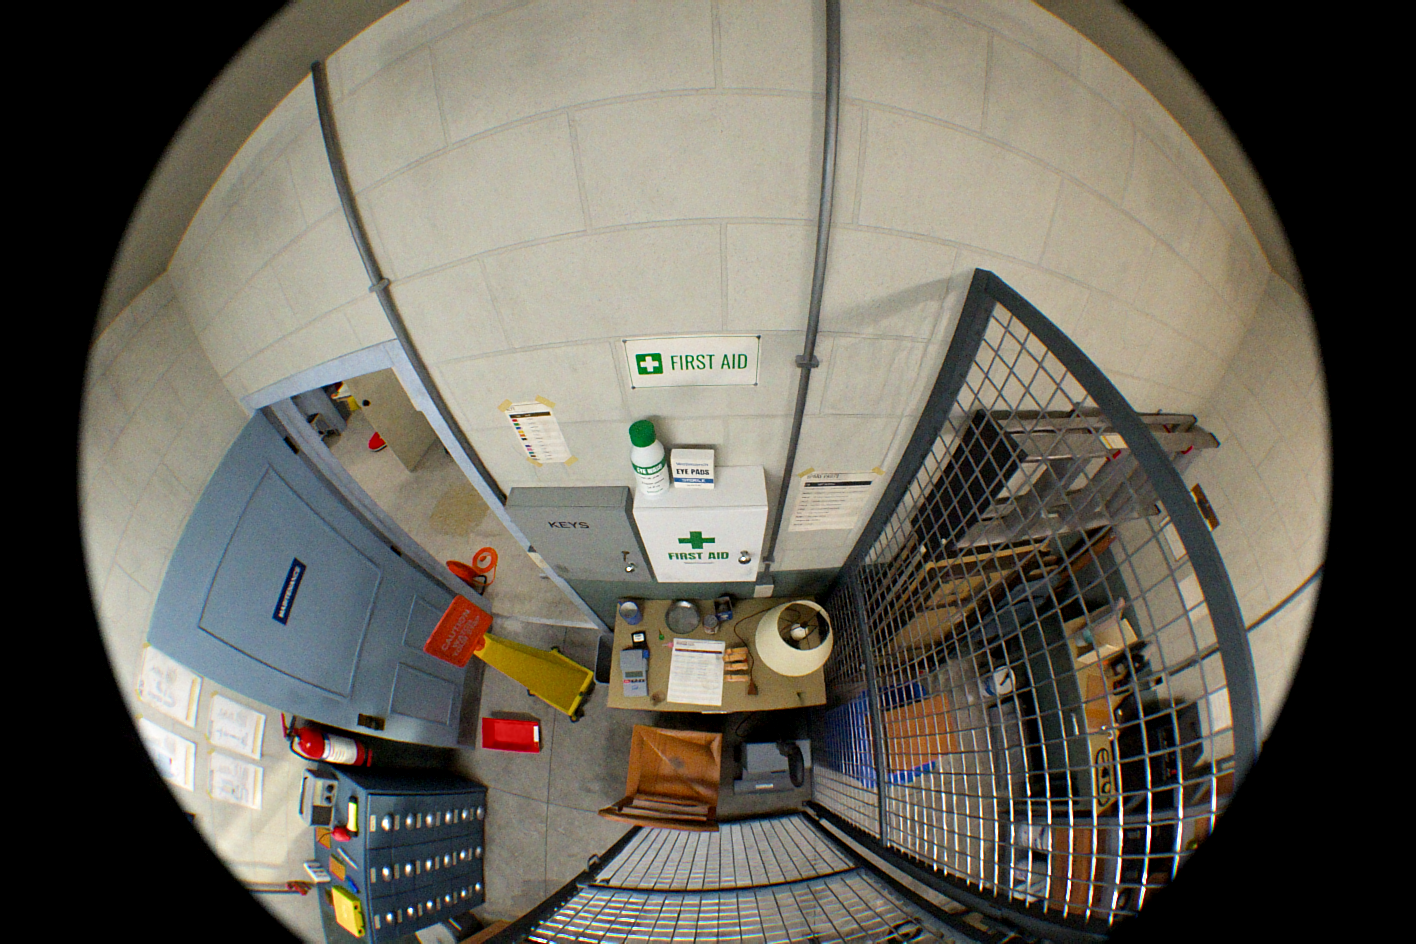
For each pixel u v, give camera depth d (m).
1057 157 0.288
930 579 1.048
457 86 0.266
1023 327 0.565
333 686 0.826
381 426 2.754
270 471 0.724
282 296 0.439
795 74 0.301
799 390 0.705
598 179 0.425
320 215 0.346
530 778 1.553
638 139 0.382
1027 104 0.239
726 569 1.057
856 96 0.315
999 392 0.505
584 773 1.610
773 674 1.362
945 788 1.358
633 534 1.007
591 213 0.465
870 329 0.616
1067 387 0.664
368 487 3.105
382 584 1.284
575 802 1.480
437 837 0.887
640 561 1.135
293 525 0.821
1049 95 0.206
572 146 0.381
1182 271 0.310
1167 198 0.211
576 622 2.259
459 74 0.251
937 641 1.623
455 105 0.290
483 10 0.174
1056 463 0.689
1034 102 0.230
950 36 0.197
